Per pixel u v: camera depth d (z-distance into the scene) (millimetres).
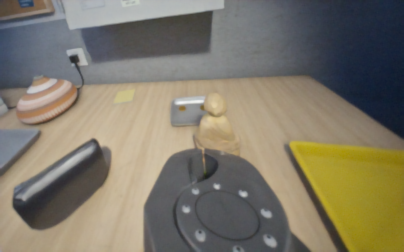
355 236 195
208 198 69
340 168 264
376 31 454
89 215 261
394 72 483
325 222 213
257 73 562
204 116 289
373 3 433
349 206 221
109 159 351
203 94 520
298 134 337
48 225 238
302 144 288
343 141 308
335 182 248
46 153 394
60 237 241
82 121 487
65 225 253
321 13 463
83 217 260
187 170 94
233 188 76
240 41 533
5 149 423
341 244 194
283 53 522
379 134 310
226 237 51
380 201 220
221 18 518
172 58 602
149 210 64
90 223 251
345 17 456
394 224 199
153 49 603
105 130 436
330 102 404
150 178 300
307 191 246
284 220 57
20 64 760
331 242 196
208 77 603
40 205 227
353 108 376
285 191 250
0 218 277
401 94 501
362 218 208
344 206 221
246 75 572
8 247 239
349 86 521
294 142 294
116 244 224
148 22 569
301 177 264
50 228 253
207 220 58
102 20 408
